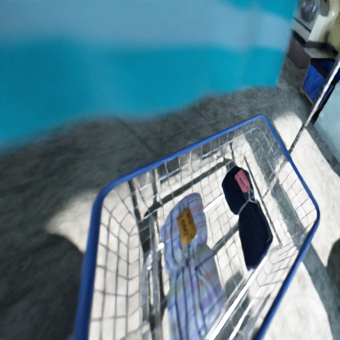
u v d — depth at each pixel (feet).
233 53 0.502
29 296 1.837
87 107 0.331
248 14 0.460
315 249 3.364
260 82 0.716
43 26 0.240
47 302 1.855
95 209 1.216
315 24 13.791
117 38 0.277
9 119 0.251
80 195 2.555
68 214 2.371
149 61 0.328
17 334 1.675
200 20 0.375
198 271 1.503
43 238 2.142
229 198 2.198
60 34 0.255
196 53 0.408
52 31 0.248
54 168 2.653
